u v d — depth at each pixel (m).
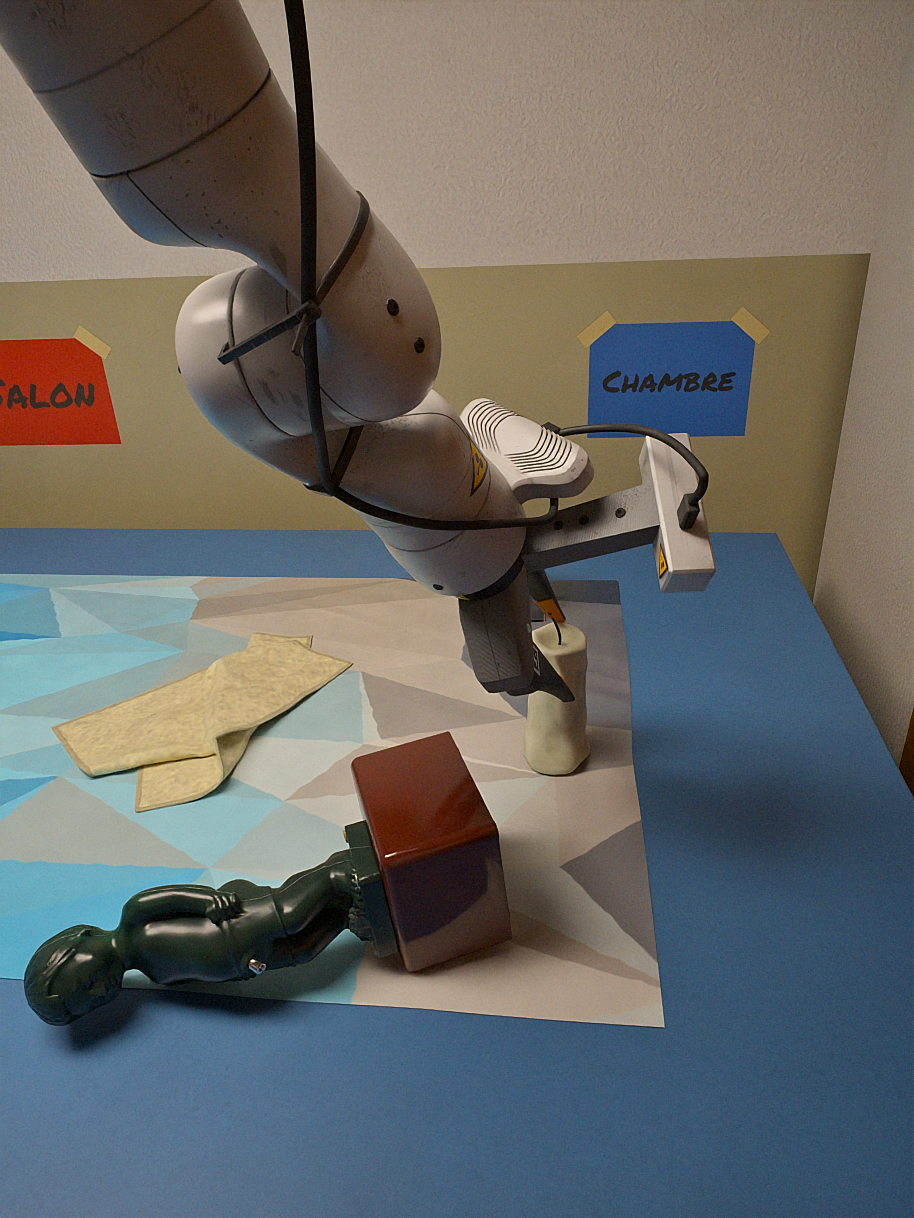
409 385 0.334
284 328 0.301
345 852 0.530
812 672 0.816
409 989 0.524
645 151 1.028
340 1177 0.430
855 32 0.956
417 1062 0.483
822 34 0.959
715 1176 0.423
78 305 1.175
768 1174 0.423
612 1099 0.460
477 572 0.465
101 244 1.136
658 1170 0.427
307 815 0.667
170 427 1.245
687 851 0.617
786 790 0.670
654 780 0.687
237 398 0.338
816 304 1.088
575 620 0.922
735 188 1.037
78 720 0.791
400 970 0.537
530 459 0.478
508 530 0.462
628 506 0.484
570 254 1.089
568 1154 0.435
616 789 0.678
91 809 0.684
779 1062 0.474
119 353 1.201
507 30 0.985
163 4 0.242
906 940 0.542
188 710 0.792
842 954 0.534
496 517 0.450
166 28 0.245
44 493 1.313
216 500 1.292
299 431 0.354
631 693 0.797
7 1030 0.512
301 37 0.231
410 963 0.525
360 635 0.913
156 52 0.247
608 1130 0.445
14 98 1.065
